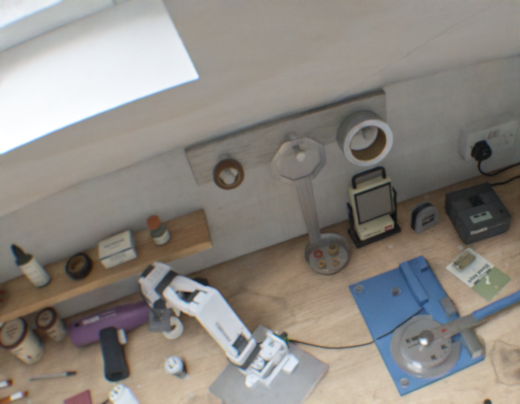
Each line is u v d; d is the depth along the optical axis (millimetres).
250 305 1072
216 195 1006
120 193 888
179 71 316
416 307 1054
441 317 1025
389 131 973
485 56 888
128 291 1080
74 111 295
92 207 877
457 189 1300
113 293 1061
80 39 289
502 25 505
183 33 208
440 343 964
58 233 875
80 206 861
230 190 1014
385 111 1020
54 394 901
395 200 1142
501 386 942
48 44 281
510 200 1273
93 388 920
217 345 1004
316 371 950
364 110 974
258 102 599
